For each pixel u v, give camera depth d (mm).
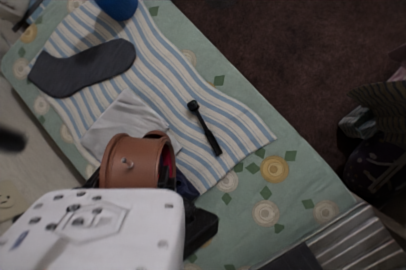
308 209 461
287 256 421
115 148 250
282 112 1335
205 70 488
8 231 143
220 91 484
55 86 528
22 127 582
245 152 475
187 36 493
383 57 1252
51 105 537
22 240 133
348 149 1285
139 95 507
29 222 149
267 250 473
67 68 524
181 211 169
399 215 1053
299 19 1317
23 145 74
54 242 131
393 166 1058
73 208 161
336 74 1291
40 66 535
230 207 483
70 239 135
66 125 532
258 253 475
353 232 413
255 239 476
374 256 404
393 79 1178
